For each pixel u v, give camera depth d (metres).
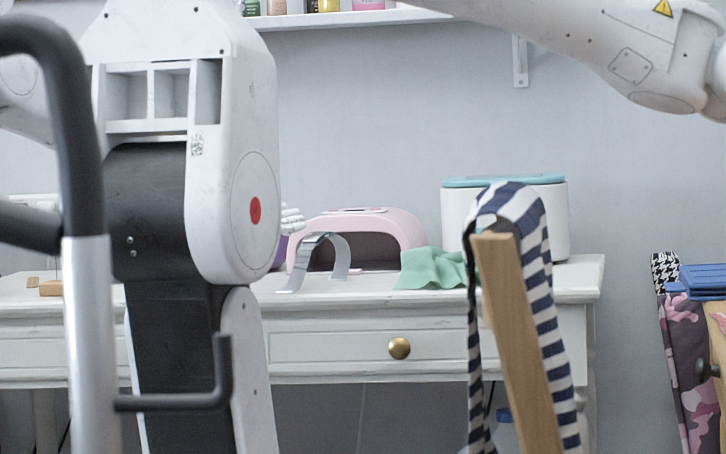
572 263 2.559
